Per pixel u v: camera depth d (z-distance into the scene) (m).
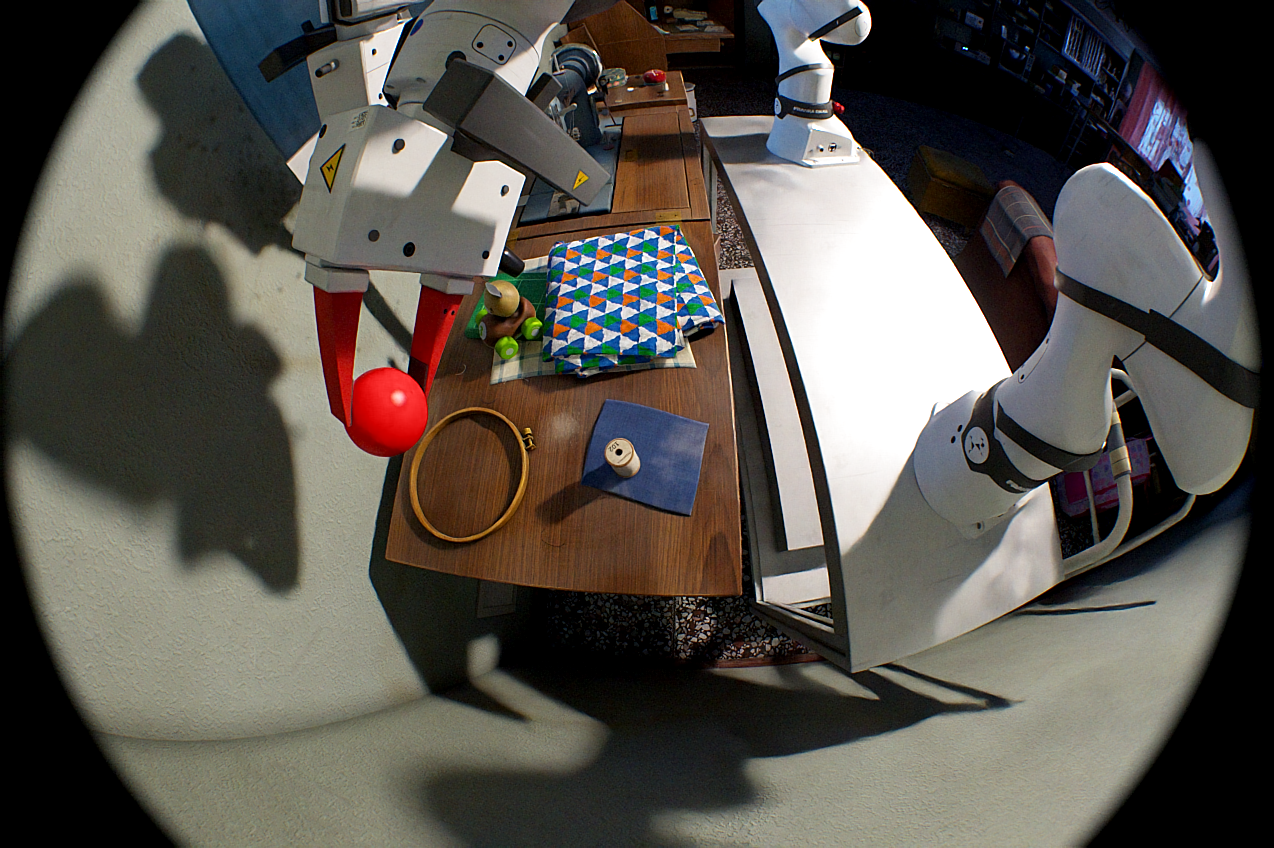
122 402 0.113
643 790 0.286
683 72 2.777
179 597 0.143
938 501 0.338
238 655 0.189
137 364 0.129
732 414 0.425
